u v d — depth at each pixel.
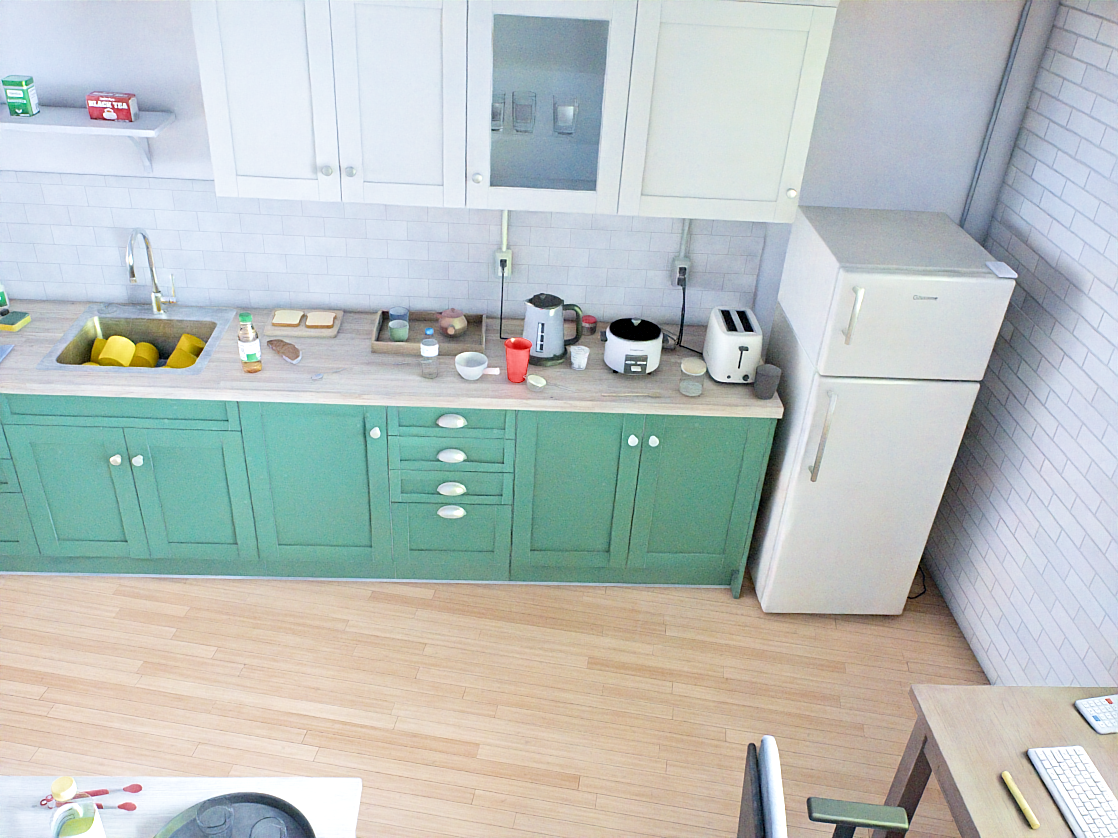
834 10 2.854
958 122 3.385
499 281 3.630
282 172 3.052
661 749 3.145
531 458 3.380
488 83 2.924
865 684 3.446
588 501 3.504
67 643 3.367
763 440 3.382
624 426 3.324
